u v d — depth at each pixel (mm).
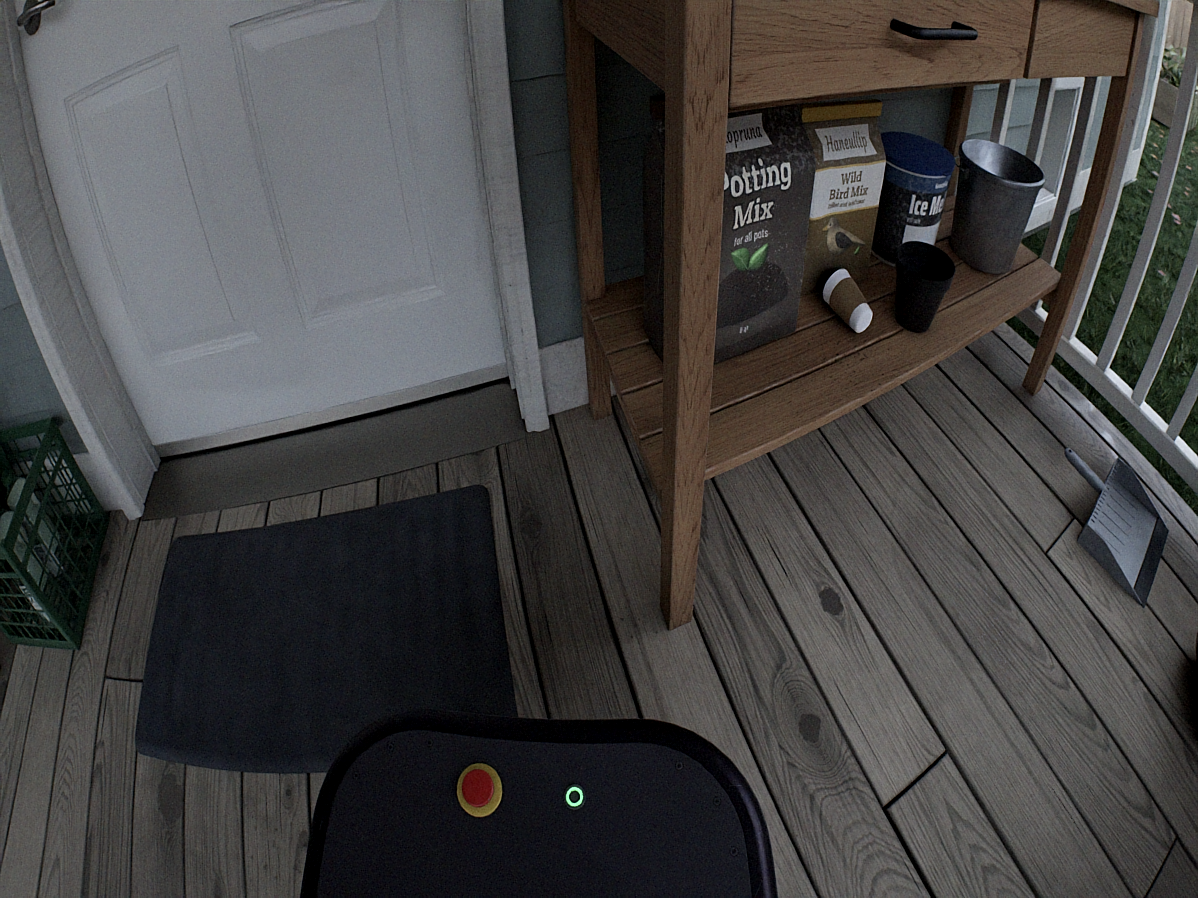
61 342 606
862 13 456
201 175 776
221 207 808
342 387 1054
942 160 994
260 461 969
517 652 735
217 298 863
